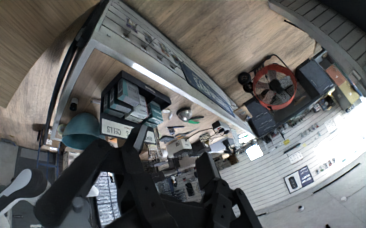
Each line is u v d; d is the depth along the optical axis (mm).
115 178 79
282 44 1648
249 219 72
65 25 341
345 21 524
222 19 1161
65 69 342
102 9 455
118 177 80
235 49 1537
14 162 1462
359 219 401
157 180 2755
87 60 325
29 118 1320
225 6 1049
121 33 498
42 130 1584
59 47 876
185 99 631
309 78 2052
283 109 2674
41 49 357
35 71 914
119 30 498
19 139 1564
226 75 1919
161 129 823
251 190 2616
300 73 2265
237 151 3028
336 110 1881
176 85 550
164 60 719
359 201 563
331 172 1622
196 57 1494
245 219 74
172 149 1056
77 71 339
